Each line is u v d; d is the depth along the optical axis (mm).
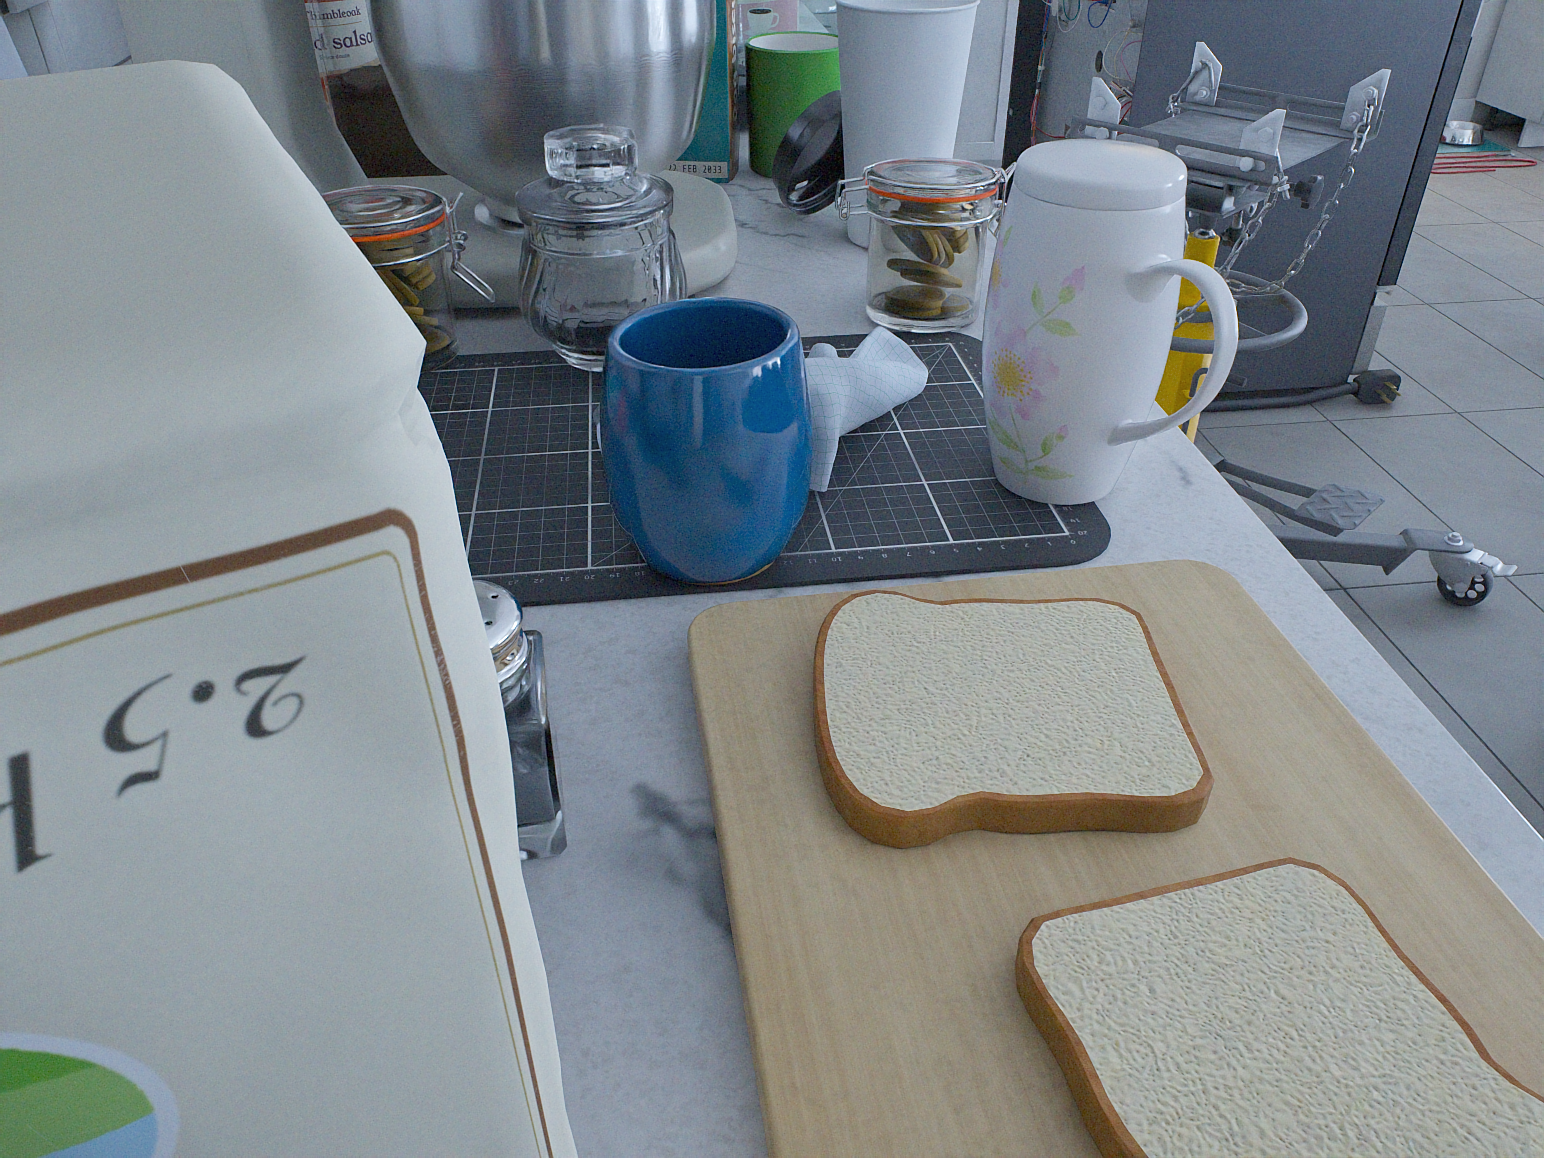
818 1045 283
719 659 405
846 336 667
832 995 294
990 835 338
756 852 333
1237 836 338
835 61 882
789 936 309
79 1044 99
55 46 800
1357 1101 258
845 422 533
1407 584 2077
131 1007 100
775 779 357
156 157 107
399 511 89
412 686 99
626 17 617
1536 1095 259
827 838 337
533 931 132
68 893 91
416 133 678
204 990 103
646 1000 312
